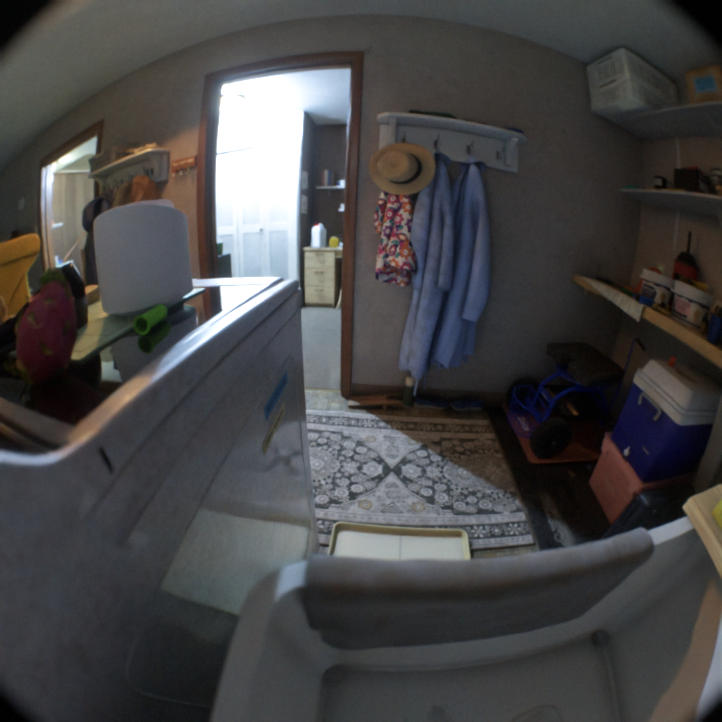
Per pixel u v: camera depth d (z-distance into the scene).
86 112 1.004
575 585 0.167
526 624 0.214
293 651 0.187
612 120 0.938
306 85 1.876
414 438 1.627
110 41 0.474
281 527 0.528
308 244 3.730
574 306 1.580
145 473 0.175
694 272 0.814
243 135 2.676
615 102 0.741
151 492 0.180
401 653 0.263
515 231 1.428
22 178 1.148
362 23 0.885
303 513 0.726
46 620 0.054
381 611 0.186
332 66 1.089
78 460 0.114
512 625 0.214
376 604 0.173
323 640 0.232
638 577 0.197
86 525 0.111
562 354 1.446
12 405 0.151
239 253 3.408
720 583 0.111
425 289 1.438
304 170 3.041
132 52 0.696
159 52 0.831
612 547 0.175
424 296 1.453
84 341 0.280
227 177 2.960
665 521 0.713
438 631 0.211
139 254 0.309
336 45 0.976
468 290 1.421
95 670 0.066
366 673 0.300
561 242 1.416
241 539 0.342
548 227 1.389
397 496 1.269
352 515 1.171
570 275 1.497
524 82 0.982
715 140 0.388
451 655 0.272
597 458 1.382
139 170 1.302
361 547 1.027
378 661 0.288
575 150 1.136
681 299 0.746
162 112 1.134
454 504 1.224
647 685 0.113
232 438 0.329
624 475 0.981
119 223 0.277
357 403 1.870
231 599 0.290
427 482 1.344
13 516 0.061
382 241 1.435
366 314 1.722
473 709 0.226
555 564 0.175
